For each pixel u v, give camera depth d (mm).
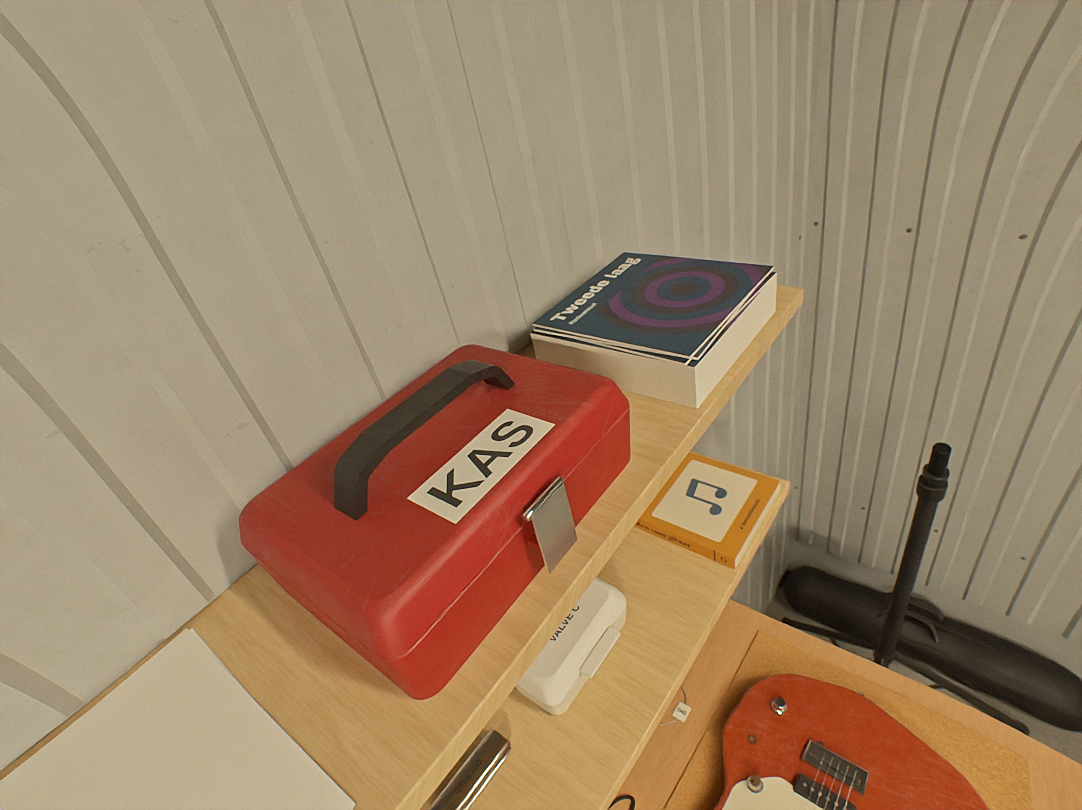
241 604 436
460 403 439
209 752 343
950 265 1255
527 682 601
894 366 1468
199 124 359
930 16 1055
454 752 326
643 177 764
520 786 568
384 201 474
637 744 577
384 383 524
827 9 1132
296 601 427
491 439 394
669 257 644
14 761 374
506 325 624
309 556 342
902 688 941
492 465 372
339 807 303
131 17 326
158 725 365
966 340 1316
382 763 319
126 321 354
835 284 1440
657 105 760
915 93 1122
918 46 1082
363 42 433
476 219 555
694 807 868
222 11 357
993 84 1056
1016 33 1017
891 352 1453
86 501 359
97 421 359
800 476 1869
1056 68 1012
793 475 1881
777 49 1001
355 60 426
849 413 1622
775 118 1067
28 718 368
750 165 1036
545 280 666
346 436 435
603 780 557
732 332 528
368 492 377
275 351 439
